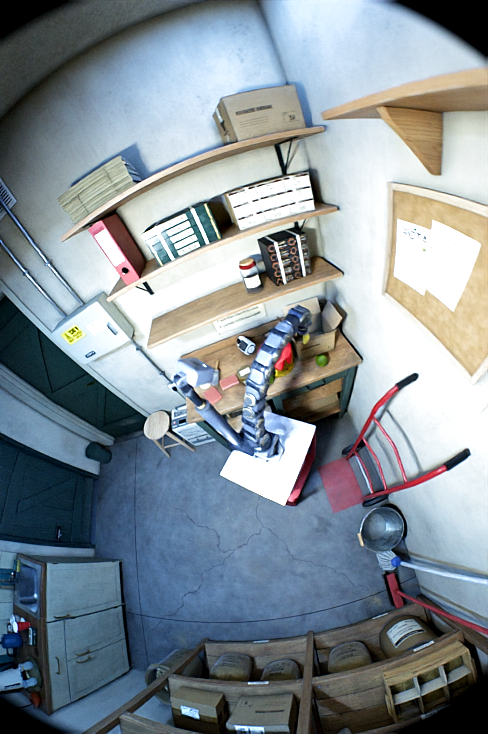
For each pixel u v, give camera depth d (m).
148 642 0.860
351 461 1.480
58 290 0.956
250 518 1.470
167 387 1.767
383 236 0.567
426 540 0.673
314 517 1.318
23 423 1.486
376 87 0.199
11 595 0.585
